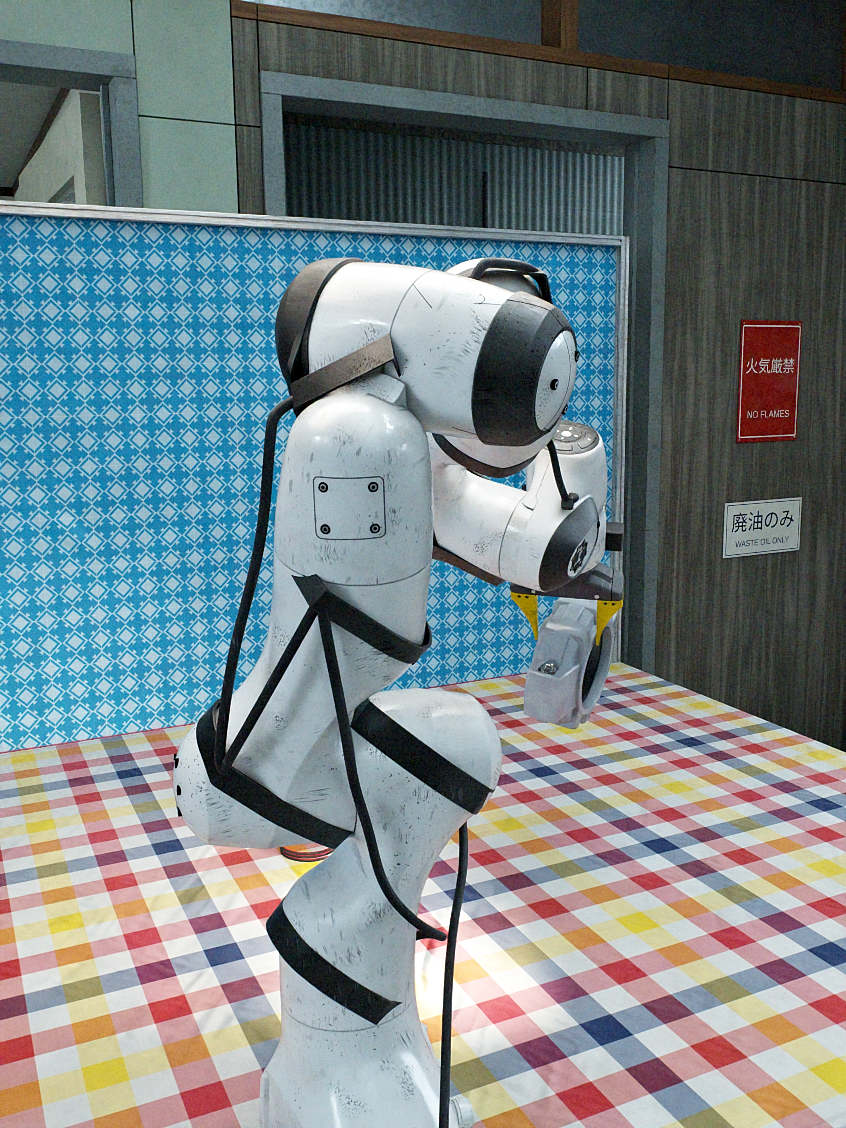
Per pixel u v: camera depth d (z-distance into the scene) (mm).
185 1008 1058
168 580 1871
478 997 1071
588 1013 1042
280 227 1843
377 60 2040
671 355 2460
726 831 1454
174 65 1876
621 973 1111
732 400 2562
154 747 1813
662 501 2513
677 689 2113
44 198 2364
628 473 2518
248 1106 914
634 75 2301
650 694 2082
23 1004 1068
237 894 1292
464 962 1136
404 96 2066
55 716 1821
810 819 1490
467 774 786
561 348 670
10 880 1334
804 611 2780
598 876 1328
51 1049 995
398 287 688
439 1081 818
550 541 1029
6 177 4509
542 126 2231
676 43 2436
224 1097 926
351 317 692
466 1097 923
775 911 1236
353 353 687
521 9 2250
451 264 2016
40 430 1739
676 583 2571
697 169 2417
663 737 1834
